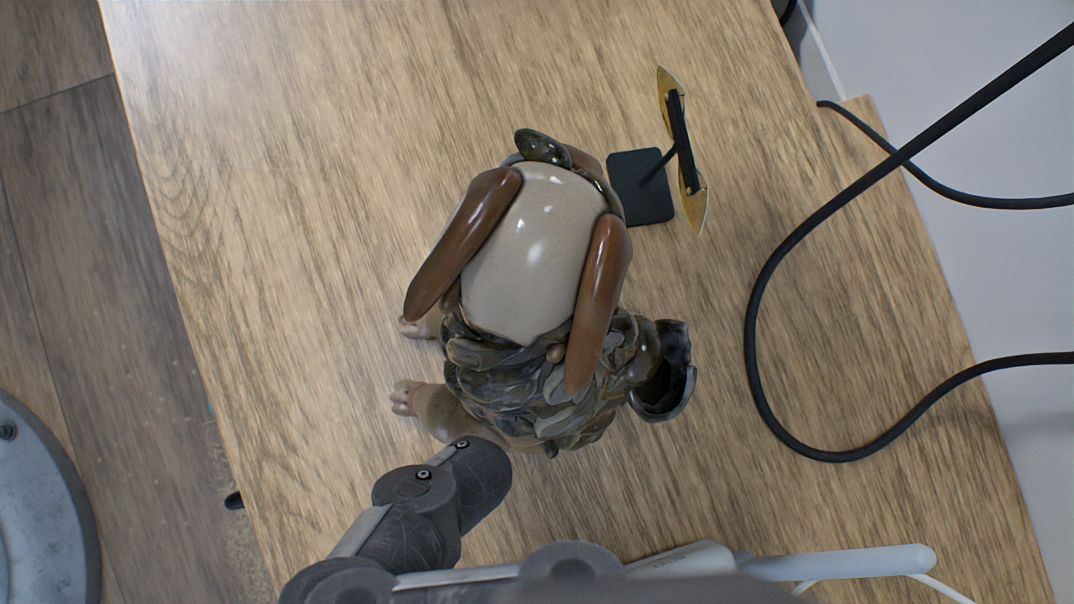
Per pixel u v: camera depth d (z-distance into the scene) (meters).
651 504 0.364
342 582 0.112
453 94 0.378
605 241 0.172
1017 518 0.390
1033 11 0.291
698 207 0.321
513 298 0.170
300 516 0.341
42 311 0.911
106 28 0.358
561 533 0.356
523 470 0.358
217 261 0.351
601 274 0.170
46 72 0.951
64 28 0.962
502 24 0.387
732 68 0.401
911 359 0.393
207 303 0.348
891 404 0.388
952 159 0.370
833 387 0.385
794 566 0.277
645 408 0.284
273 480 0.341
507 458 0.173
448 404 0.260
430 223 0.367
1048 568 0.390
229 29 0.367
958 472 0.388
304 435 0.346
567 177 0.179
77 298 0.919
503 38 0.386
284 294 0.353
